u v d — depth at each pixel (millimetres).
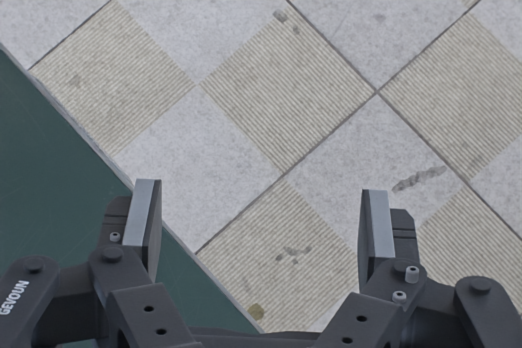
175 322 290
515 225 1538
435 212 1544
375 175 1557
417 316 318
